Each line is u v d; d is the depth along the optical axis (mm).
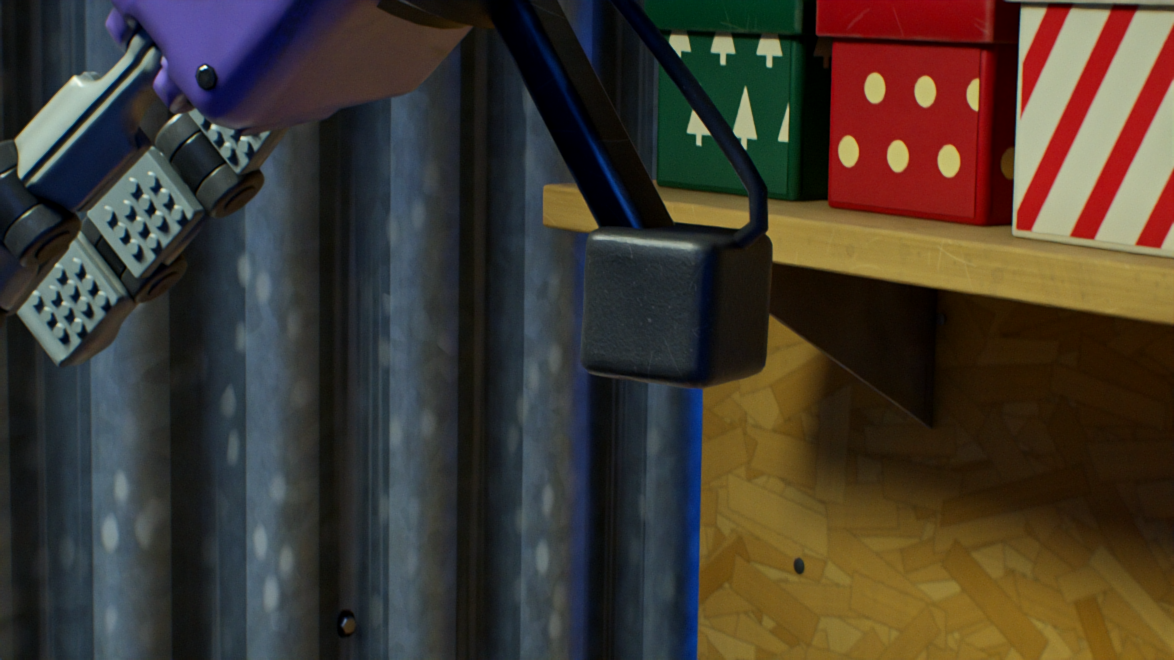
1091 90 834
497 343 1244
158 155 486
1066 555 1066
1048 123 852
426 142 1190
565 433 1255
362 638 1221
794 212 952
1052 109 850
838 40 960
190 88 415
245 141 475
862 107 952
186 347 1149
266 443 1164
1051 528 1073
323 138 1170
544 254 1239
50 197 435
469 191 1224
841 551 1187
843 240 908
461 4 406
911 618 1150
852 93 956
